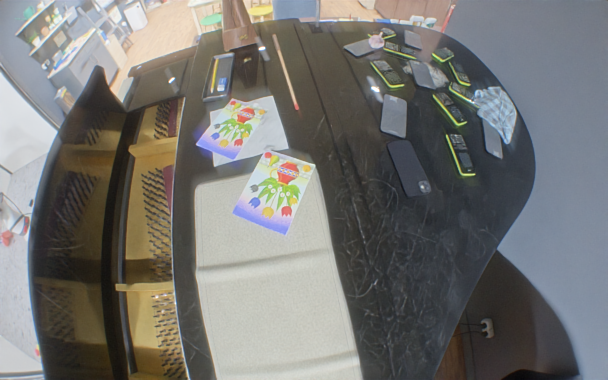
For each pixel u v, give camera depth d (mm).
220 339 323
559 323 442
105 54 1874
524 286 692
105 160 480
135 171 625
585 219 394
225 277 367
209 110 528
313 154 476
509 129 544
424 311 367
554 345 429
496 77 702
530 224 679
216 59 606
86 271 338
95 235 407
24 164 829
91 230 390
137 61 2331
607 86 217
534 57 491
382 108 557
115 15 2222
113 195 572
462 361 1058
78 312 266
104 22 2004
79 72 1466
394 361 302
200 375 291
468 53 758
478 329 991
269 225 407
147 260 514
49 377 106
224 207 423
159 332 418
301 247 396
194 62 622
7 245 580
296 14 1489
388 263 408
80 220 345
